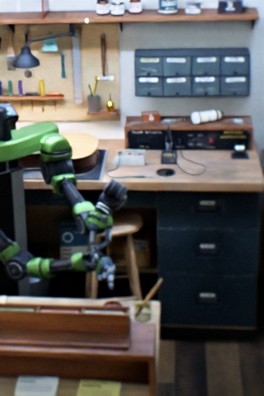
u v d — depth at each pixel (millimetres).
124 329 2824
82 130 5077
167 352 4605
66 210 5175
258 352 4564
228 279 4547
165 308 4645
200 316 4628
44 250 5113
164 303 4638
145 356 2722
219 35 4810
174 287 4604
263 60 4813
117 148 4902
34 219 5221
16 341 2815
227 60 4679
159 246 4552
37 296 4745
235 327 4638
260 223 5074
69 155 3922
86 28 4892
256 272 4513
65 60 4960
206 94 4726
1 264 4101
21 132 3930
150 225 5027
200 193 4440
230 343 4655
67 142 3910
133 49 4902
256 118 4908
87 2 4867
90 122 5056
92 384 2887
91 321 2833
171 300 4627
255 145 4839
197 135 4787
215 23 4796
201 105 4933
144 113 4893
